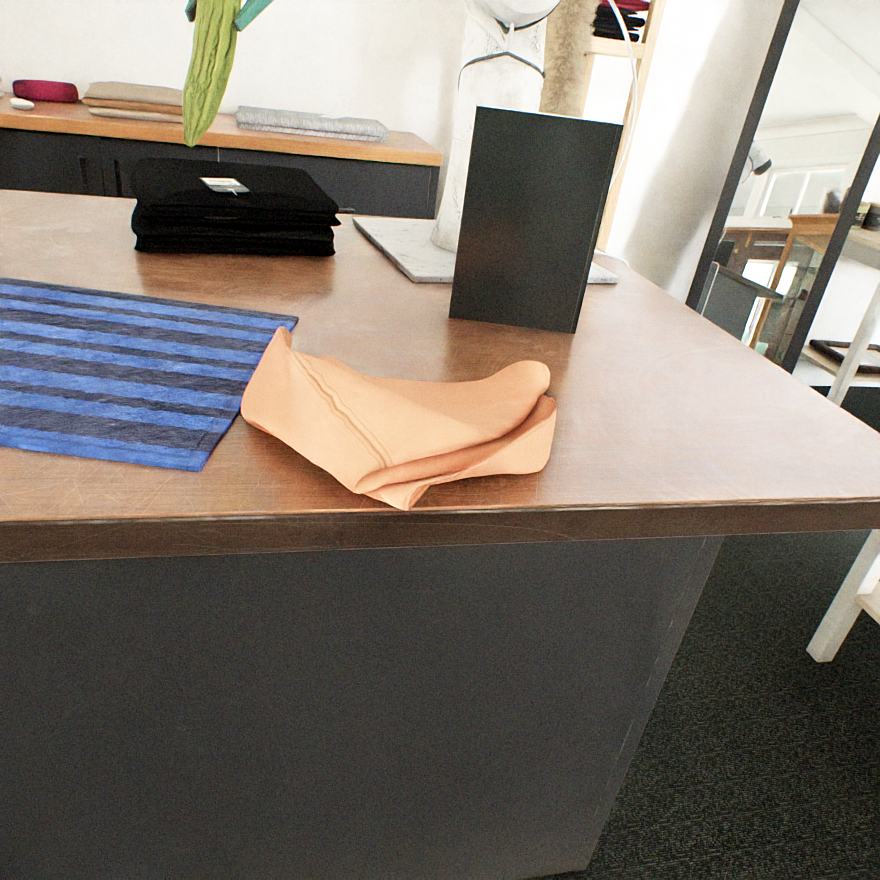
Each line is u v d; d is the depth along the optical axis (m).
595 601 0.823
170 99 1.832
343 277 0.852
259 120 1.908
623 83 2.388
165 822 0.882
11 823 0.825
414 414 0.438
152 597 0.690
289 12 2.092
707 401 0.648
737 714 1.499
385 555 0.721
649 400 0.635
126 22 2.026
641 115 2.456
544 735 0.946
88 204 1.019
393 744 0.890
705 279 2.469
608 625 0.851
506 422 0.520
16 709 0.732
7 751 0.762
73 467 0.443
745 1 2.328
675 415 0.614
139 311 0.672
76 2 1.979
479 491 0.472
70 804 0.828
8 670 0.702
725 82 2.454
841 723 1.510
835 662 1.671
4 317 0.624
